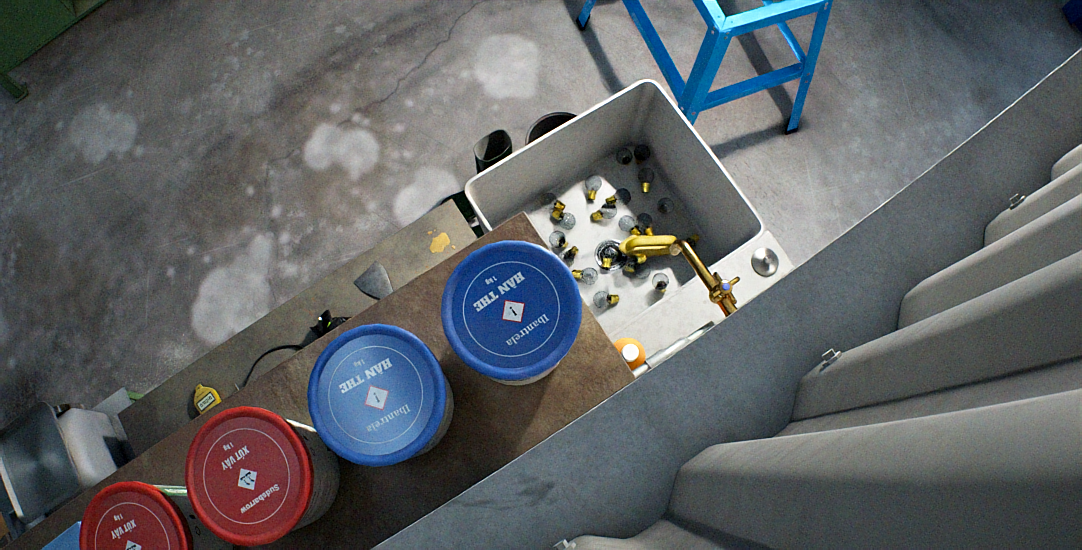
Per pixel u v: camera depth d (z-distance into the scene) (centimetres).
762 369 53.7
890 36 277.2
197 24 273.9
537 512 50.8
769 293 55.3
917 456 18.6
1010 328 26.3
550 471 51.6
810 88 269.1
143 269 246.0
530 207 195.7
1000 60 276.7
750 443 40.9
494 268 62.2
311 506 59.6
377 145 259.5
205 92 265.2
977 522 13.8
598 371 72.5
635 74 268.7
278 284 245.4
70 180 255.1
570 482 51.4
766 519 28.7
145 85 266.3
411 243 161.3
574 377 72.4
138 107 263.6
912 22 279.7
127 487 56.4
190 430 70.1
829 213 255.5
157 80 266.9
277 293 244.6
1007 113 60.3
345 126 261.4
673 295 158.1
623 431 52.4
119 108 263.6
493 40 271.7
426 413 58.9
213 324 241.2
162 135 260.3
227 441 57.9
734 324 54.6
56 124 261.8
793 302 55.1
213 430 58.1
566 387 72.1
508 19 274.4
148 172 256.1
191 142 259.5
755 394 53.2
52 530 66.5
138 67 268.6
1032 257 37.0
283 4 276.1
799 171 259.6
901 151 263.0
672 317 156.8
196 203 252.9
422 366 59.9
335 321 150.5
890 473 19.3
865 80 270.9
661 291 188.8
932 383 32.1
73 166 256.7
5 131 261.2
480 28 273.1
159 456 69.2
